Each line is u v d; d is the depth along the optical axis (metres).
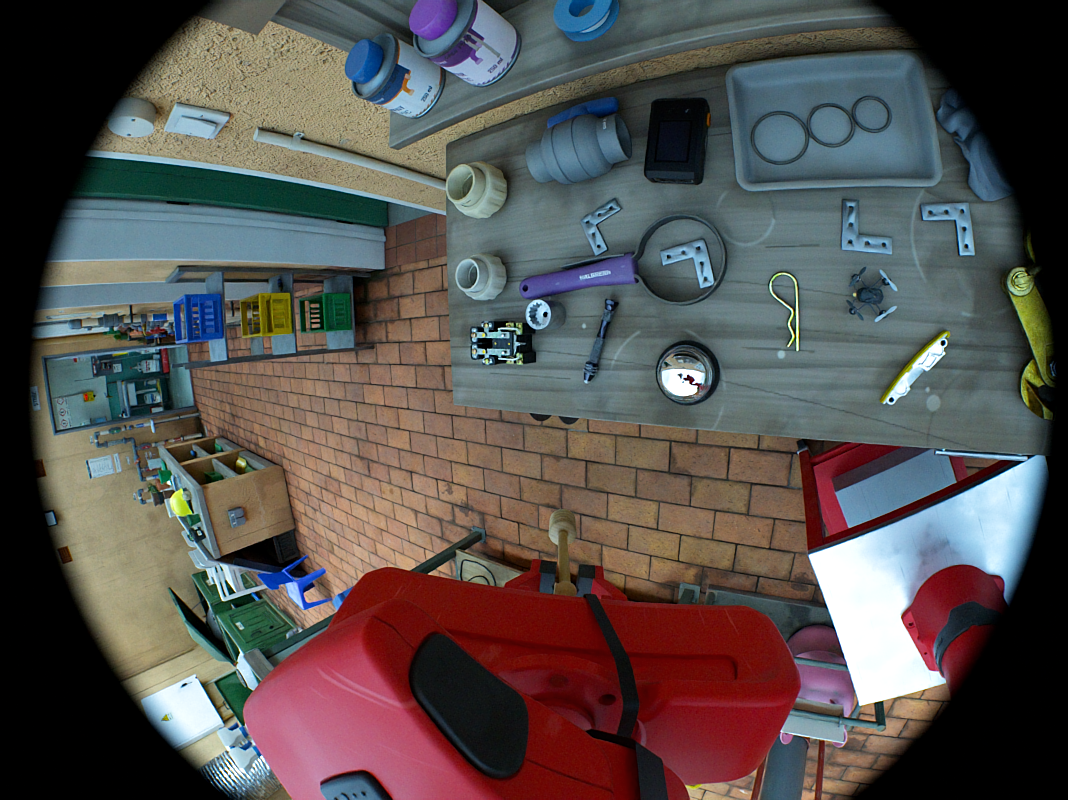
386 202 1.987
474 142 0.638
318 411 2.677
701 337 0.501
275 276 1.866
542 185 0.585
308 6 0.270
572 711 0.119
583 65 0.294
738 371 0.482
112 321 1.933
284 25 0.287
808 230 0.410
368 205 1.891
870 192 0.362
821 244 0.405
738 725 0.108
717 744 0.109
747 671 0.129
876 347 0.389
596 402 0.594
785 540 1.224
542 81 0.317
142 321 2.130
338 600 2.719
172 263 1.242
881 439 0.397
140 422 4.180
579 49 0.293
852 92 0.342
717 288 0.480
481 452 1.885
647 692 0.119
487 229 0.650
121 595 3.750
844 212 0.380
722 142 0.442
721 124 0.437
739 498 1.297
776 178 0.414
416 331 2.000
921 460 0.740
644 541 1.511
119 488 3.899
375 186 0.861
